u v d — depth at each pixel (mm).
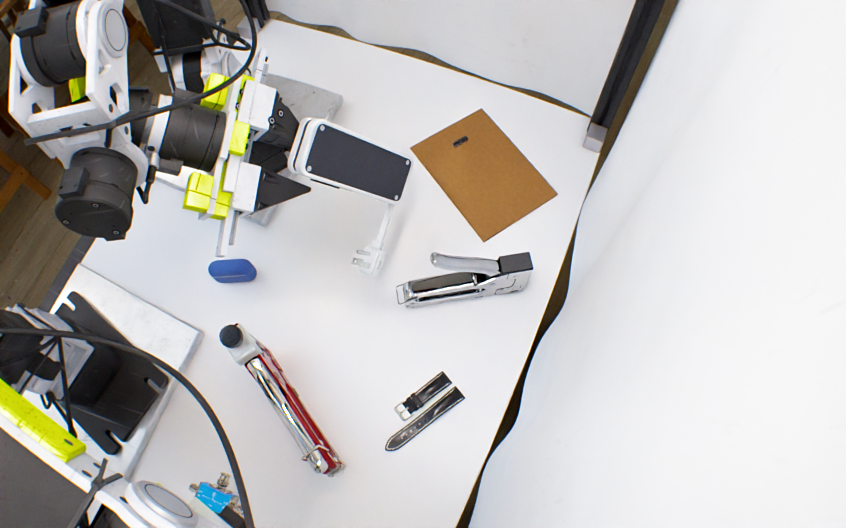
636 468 151
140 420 621
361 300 694
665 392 157
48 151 367
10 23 2068
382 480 607
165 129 421
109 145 360
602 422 213
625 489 154
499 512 402
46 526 233
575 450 234
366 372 658
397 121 800
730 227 173
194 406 645
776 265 123
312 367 662
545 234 722
